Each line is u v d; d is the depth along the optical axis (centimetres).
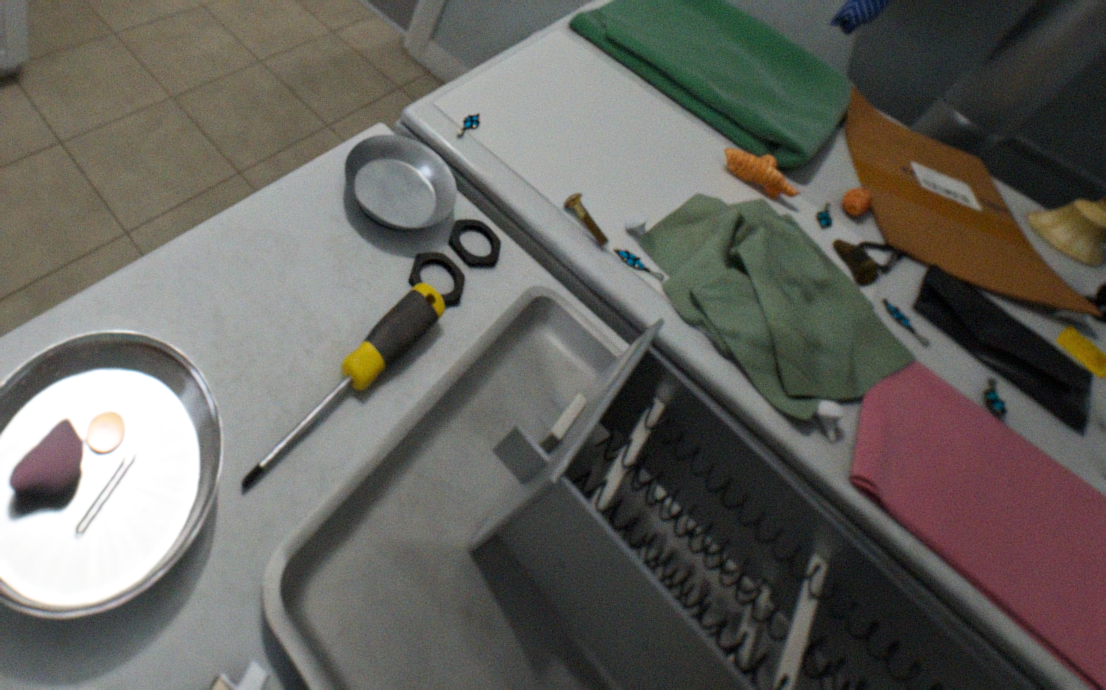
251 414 48.5
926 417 61.3
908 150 96.3
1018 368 67.2
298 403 49.9
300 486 45.7
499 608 42.8
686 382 46.2
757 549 45.5
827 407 57.5
